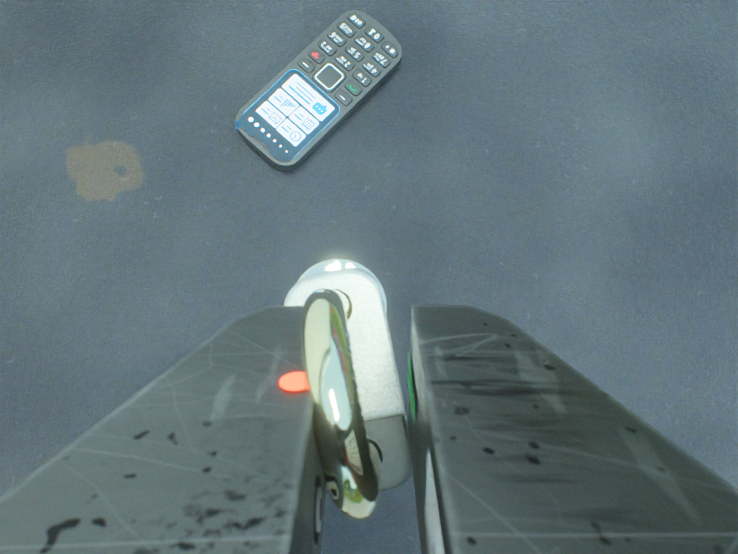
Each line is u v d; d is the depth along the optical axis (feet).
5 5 1.362
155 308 1.251
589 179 1.378
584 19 1.461
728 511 0.168
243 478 0.182
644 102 1.427
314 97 1.304
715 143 1.419
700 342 1.319
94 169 1.301
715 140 1.420
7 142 1.299
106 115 1.327
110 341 1.231
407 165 1.353
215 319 1.255
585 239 1.348
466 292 1.304
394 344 1.271
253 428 0.206
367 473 0.226
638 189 1.381
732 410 1.294
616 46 1.452
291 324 0.285
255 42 1.387
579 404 0.220
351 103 1.308
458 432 0.203
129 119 1.329
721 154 1.414
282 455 0.192
